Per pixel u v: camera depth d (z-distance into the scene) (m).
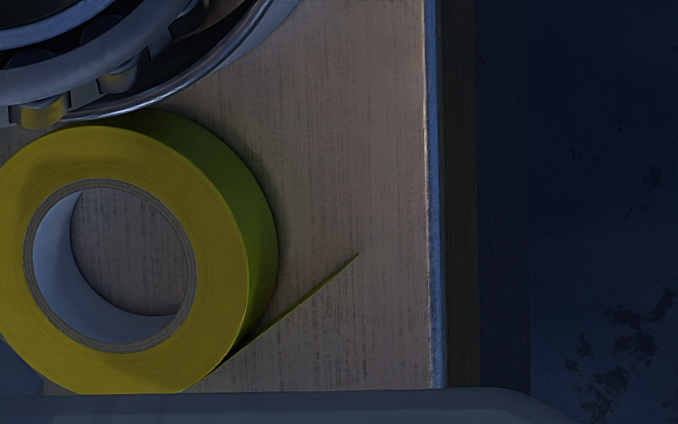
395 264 0.466
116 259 0.480
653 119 1.191
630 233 1.210
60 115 0.428
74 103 0.431
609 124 1.197
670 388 1.226
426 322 0.468
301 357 0.476
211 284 0.455
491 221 0.628
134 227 0.477
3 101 0.400
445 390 0.201
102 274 0.482
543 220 1.219
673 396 1.227
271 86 0.463
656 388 1.228
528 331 0.684
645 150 1.196
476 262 0.494
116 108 0.439
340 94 0.460
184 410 0.193
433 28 0.453
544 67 1.197
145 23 0.407
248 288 0.454
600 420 1.240
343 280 0.470
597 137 1.200
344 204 0.466
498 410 0.195
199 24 0.439
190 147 0.455
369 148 0.461
